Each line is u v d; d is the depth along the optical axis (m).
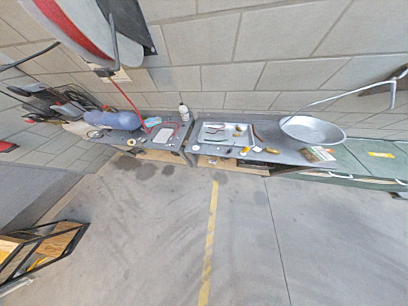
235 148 0.720
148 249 0.948
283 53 0.493
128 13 0.402
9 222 0.999
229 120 0.953
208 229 1.011
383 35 0.397
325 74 0.543
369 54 0.451
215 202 1.167
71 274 0.880
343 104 0.680
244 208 1.106
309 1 0.357
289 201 1.117
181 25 0.461
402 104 0.620
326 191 1.155
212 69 0.611
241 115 0.907
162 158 1.425
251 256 0.868
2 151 0.792
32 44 0.646
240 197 1.182
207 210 1.121
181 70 0.646
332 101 0.674
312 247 0.876
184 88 0.765
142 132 0.933
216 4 0.393
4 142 0.798
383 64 0.472
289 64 0.528
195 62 0.591
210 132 0.853
